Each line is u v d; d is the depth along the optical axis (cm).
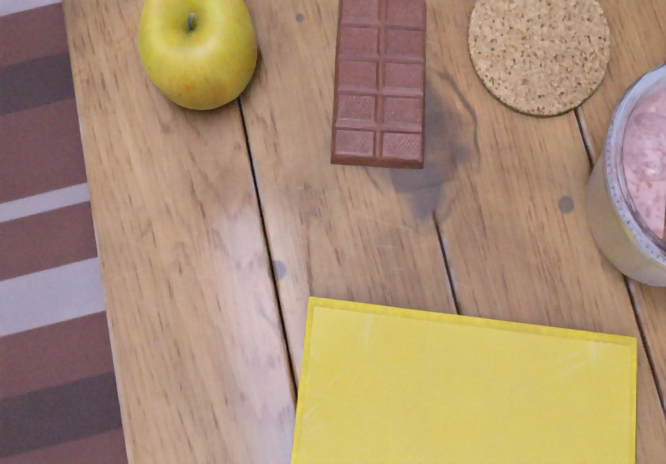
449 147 49.3
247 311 47.2
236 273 47.7
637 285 47.2
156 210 48.7
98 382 89.0
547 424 44.5
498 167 49.0
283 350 46.7
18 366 89.6
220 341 46.8
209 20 44.6
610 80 50.2
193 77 44.8
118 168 49.4
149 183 49.1
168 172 49.3
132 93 50.5
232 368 46.4
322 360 45.6
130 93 50.5
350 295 47.3
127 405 46.0
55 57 98.3
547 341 45.6
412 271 47.6
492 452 44.2
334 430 44.7
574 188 48.6
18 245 92.8
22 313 91.0
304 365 45.6
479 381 45.2
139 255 48.1
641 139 41.4
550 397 44.9
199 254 48.0
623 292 47.1
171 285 47.6
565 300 47.0
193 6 45.3
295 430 44.8
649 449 44.9
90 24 51.7
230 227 48.4
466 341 45.7
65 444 87.5
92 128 50.0
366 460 44.3
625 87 50.1
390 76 49.3
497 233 48.0
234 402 46.0
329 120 49.9
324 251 47.9
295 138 49.6
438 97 50.0
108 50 51.3
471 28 50.5
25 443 87.6
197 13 45.4
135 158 49.5
